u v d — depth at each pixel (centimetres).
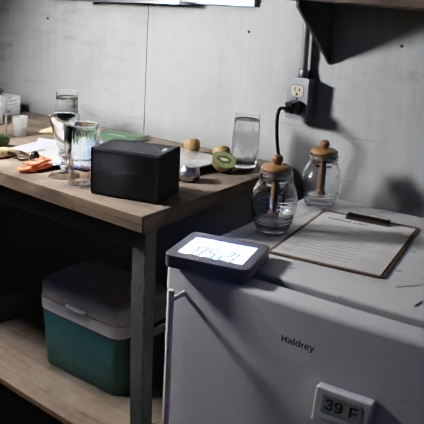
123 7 193.5
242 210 177.9
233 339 107.0
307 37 155.7
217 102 177.8
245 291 104.2
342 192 158.7
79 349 167.0
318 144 161.0
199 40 178.4
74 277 173.8
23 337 189.7
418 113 143.9
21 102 229.7
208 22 175.7
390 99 147.6
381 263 113.5
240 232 128.9
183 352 114.5
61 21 211.0
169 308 108.9
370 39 148.4
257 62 168.2
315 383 98.2
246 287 104.5
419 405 87.5
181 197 133.6
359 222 136.3
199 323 111.1
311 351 97.9
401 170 148.4
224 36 173.2
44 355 180.5
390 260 115.0
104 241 213.4
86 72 207.0
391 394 90.2
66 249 226.2
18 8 223.9
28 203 145.1
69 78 212.3
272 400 103.9
